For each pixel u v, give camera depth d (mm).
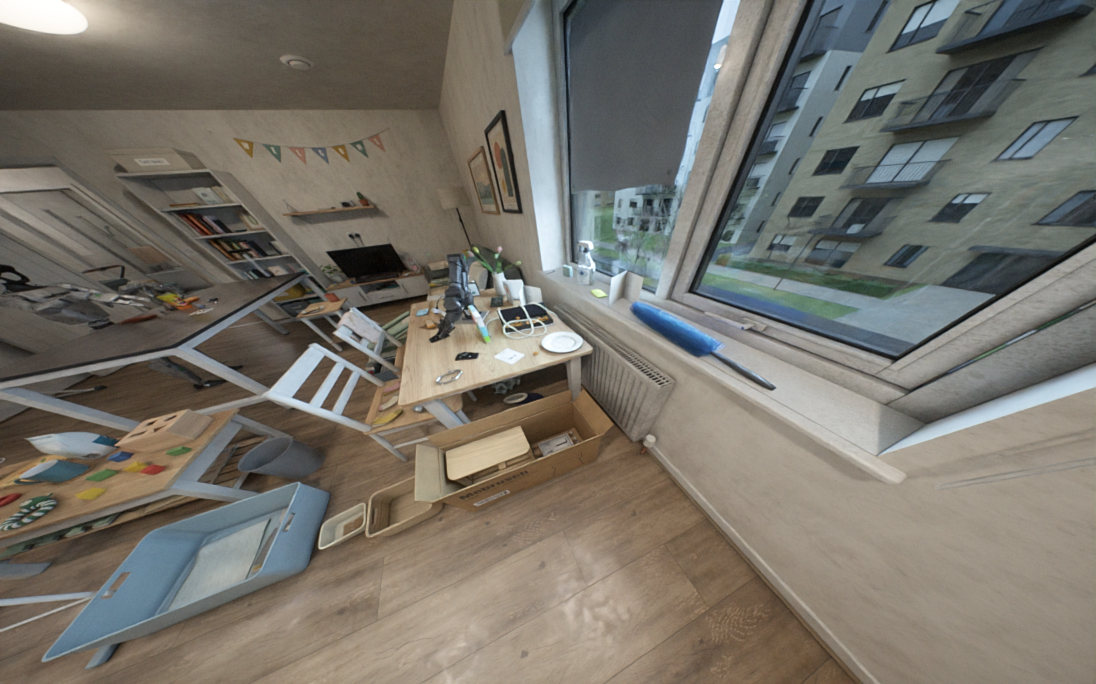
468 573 852
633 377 871
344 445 1366
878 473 386
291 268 2721
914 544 408
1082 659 303
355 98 1991
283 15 1111
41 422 1766
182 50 1267
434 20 1230
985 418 307
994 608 354
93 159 1911
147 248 4391
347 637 748
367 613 788
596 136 904
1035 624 326
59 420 1769
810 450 499
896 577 453
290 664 712
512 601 784
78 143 1843
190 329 1308
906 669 506
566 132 1049
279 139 2172
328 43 1321
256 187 2318
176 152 1870
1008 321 347
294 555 877
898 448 382
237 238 2491
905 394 457
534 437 1228
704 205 659
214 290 2051
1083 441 248
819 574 604
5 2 860
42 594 902
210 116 1967
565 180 1185
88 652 766
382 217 2828
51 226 3775
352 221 2754
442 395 791
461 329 1164
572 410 1168
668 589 778
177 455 982
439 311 1021
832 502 502
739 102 509
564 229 1401
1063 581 292
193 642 766
